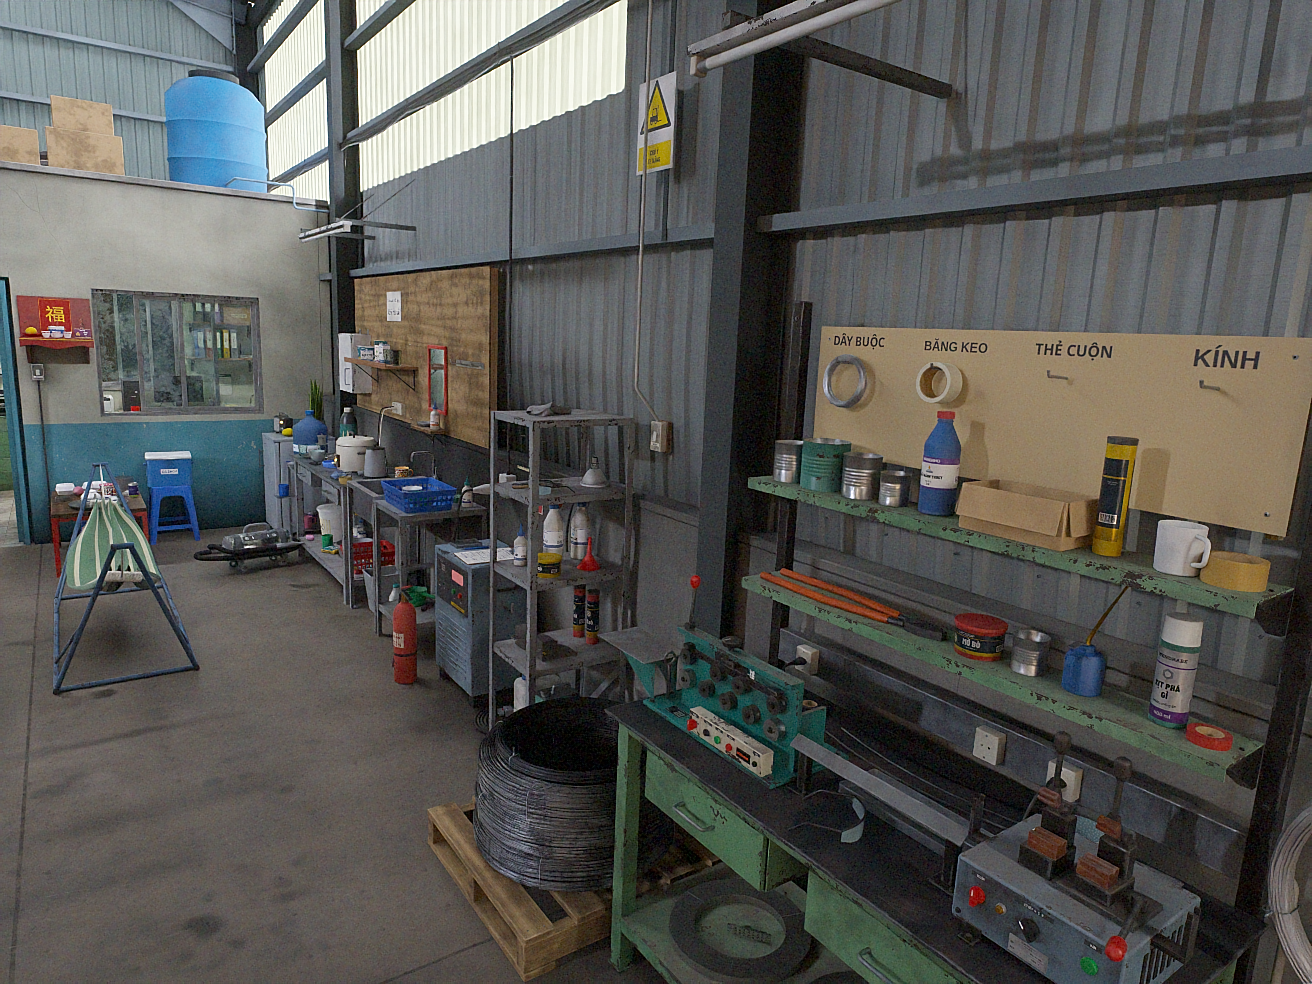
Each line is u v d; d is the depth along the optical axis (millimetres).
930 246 2341
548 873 2538
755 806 1875
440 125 5162
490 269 4497
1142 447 1720
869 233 2524
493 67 4457
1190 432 1644
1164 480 1690
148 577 3887
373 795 3282
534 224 4276
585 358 3925
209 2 8995
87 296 6464
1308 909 1632
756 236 2779
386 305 5942
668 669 2366
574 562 3566
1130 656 1898
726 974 2167
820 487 2233
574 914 2468
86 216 6374
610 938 2564
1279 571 1744
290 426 7169
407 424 5746
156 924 2539
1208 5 1753
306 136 7862
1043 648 1799
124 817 3069
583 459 3690
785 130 2731
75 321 6437
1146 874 1470
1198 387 1627
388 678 4368
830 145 2632
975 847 1528
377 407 6285
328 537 6202
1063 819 1463
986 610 2187
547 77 4060
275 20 8522
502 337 4680
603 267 3739
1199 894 1635
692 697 2312
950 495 1966
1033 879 1442
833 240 2631
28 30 8248
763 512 2953
